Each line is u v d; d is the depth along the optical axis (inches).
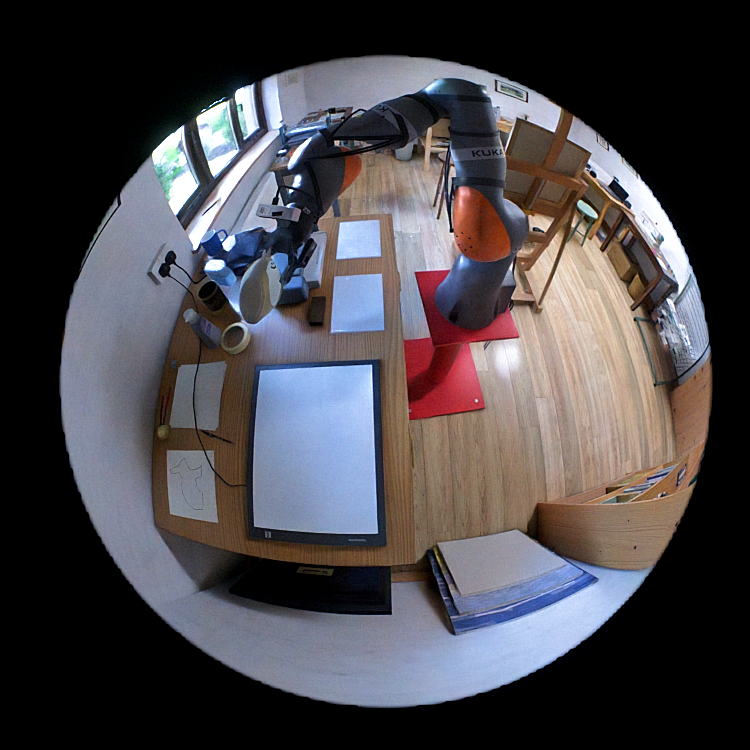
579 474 55.72
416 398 62.95
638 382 63.81
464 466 57.96
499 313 37.13
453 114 14.29
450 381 64.25
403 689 10.46
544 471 56.67
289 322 31.71
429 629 25.04
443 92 12.02
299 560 22.61
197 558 30.25
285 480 25.02
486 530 52.70
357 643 21.79
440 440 60.10
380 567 45.29
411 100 13.75
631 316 72.98
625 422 59.58
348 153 14.95
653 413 59.80
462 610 26.80
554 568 30.62
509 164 36.94
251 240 36.13
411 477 25.62
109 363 19.26
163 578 19.18
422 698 7.56
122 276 19.52
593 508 33.60
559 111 47.12
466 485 56.48
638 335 70.12
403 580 45.57
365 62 41.30
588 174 66.60
